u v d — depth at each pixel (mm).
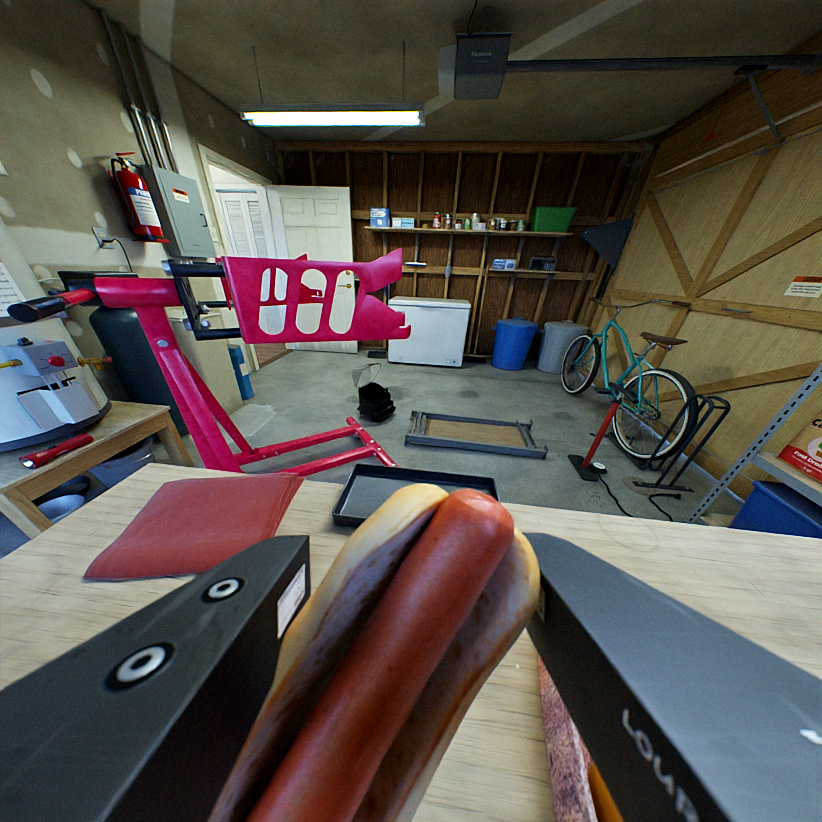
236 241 3609
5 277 918
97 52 1527
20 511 959
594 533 336
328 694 64
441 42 1623
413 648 58
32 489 982
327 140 2966
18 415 992
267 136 2933
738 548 325
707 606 265
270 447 1649
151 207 1726
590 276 3324
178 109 1992
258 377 2964
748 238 1690
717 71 1754
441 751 61
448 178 3084
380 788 63
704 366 1882
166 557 278
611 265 2951
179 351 966
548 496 1543
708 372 1850
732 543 331
